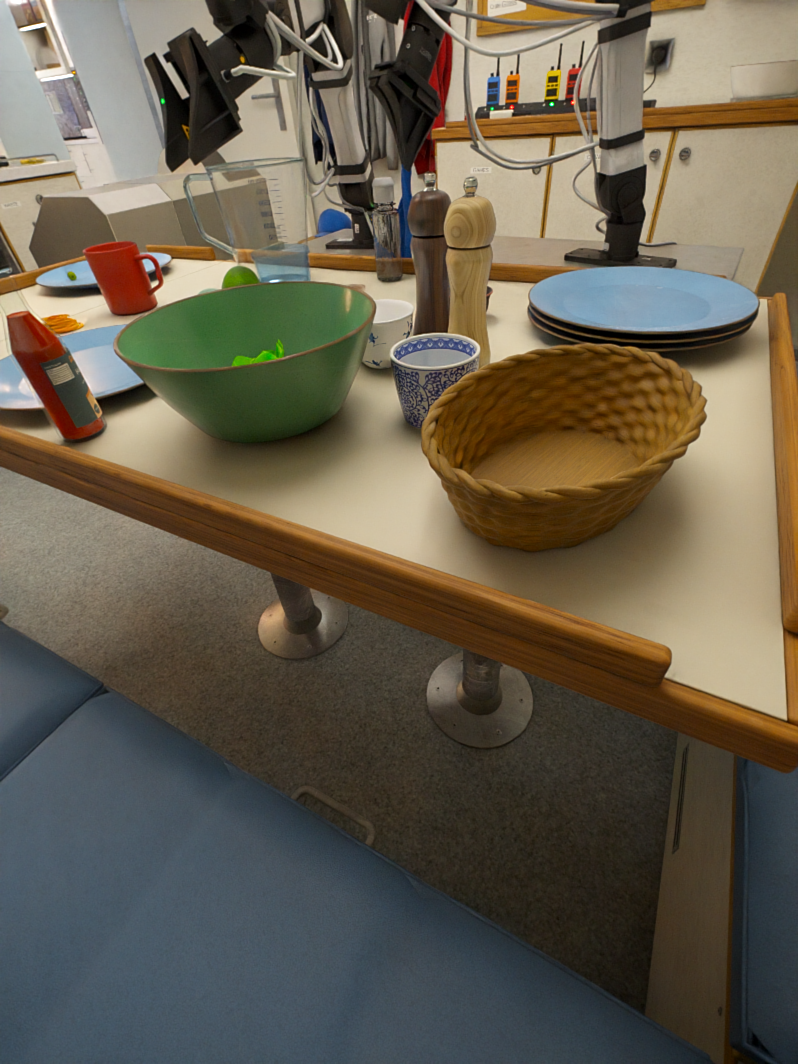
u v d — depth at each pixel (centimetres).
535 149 174.0
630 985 70.2
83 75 281.8
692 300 61.9
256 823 47.7
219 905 42.9
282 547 34.7
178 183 148.1
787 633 27.7
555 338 62.8
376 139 221.9
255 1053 36.0
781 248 186.5
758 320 62.9
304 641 118.5
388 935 41.0
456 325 53.5
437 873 82.0
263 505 40.0
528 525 30.5
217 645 120.5
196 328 52.3
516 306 73.3
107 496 44.0
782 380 45.3
